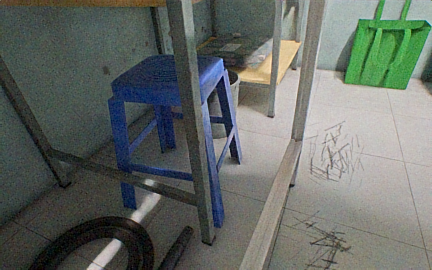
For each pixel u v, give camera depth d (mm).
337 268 678
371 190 891
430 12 1428
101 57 1095
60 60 929
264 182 953
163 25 1444
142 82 651
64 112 985
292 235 766
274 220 560
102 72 1116
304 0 1581
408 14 1471
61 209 896
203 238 746
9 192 856
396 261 684
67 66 959
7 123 810
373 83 1556
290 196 890
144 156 1120
